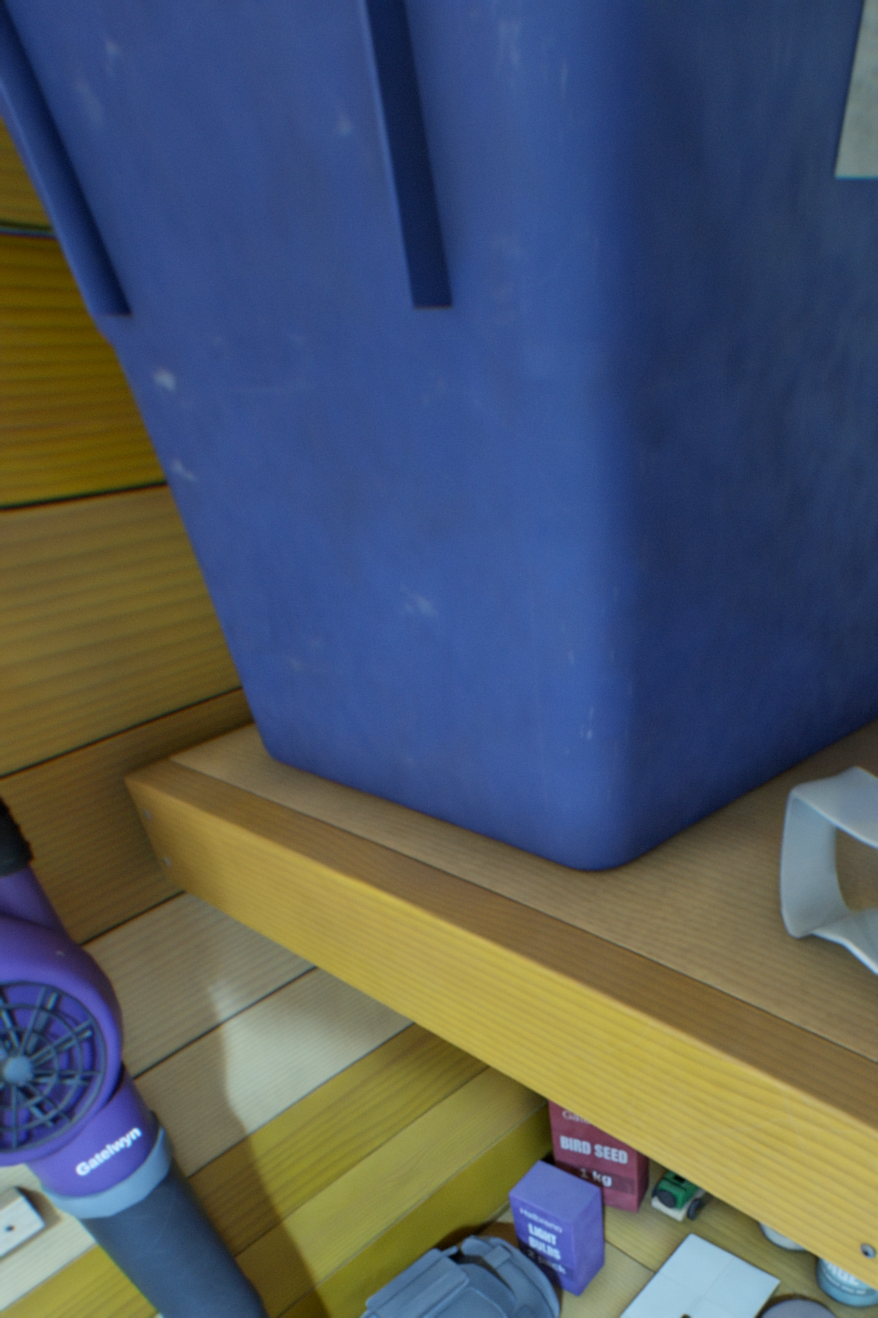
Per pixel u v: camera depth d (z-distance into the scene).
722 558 0.381
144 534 0.538
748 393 0.338
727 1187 0.408
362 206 0.287
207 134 0.311
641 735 0.407
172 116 0.316
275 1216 0.963
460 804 0.480
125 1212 0.642
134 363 0.417
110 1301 0.833
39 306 0.459
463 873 0.464
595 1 0.229
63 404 0.481
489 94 0.243
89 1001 0.533
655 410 0.307
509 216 0.258
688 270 0.283
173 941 0.706
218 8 0.283
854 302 0.355
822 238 0.322
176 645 0.587
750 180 0.285
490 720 0.419
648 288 0.275
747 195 0.287
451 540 0.358
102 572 0.531
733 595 0.401
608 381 0.288
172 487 0.462
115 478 0.513
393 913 0.457
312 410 0.361
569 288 0.265
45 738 0.553
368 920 0.480
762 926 0.419
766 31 0.265
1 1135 0.538
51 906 0.522
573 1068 0.434
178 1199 0.684
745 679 0.447
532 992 0.417
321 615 0.448
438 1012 0.491
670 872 0.457
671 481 0.332
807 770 0.543
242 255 0.331
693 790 0.466
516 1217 1.173
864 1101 0.334
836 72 0.292
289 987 0.826
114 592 0.542
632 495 0.321
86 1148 0.585
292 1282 1.039
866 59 0.298
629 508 0.324
